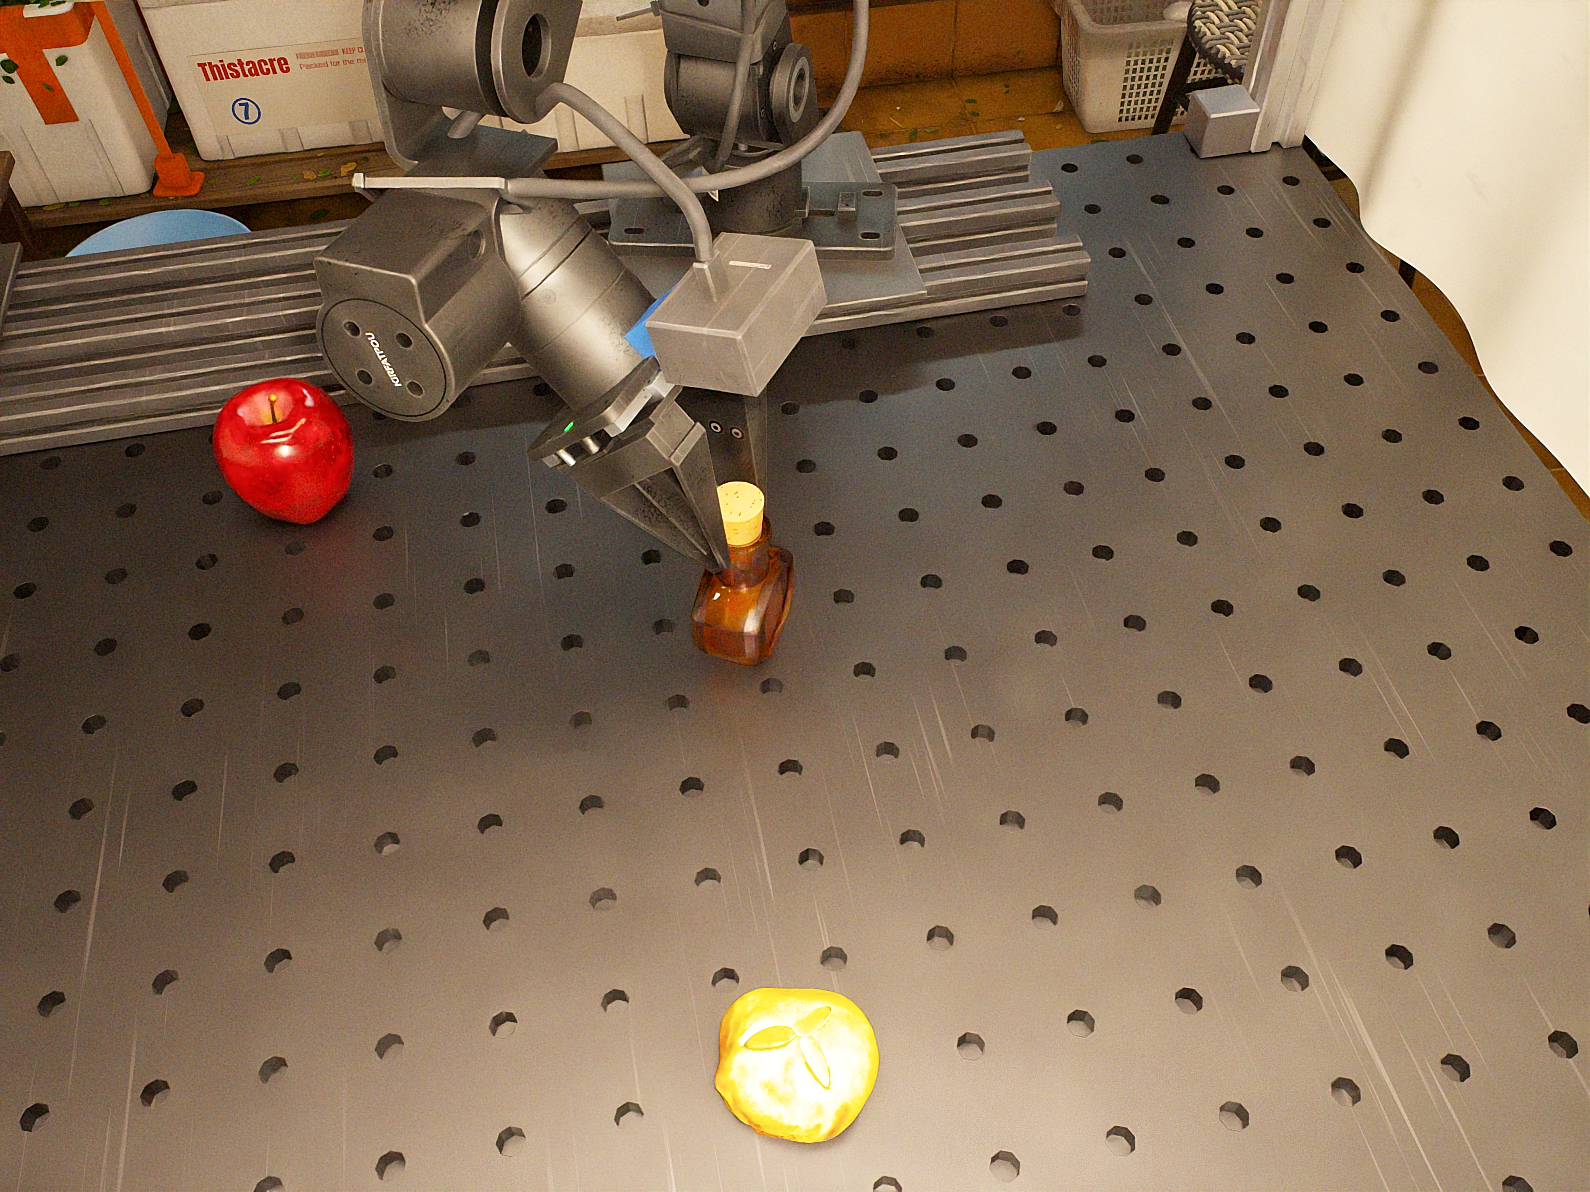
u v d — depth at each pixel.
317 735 0.722
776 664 0.744
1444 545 0.787
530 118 0.547
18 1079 0.610
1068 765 0.700
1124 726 0.714
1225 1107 0.598
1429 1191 0.567
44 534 0.816
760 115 0.812
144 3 1.988
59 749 0.720
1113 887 0.657
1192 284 0.939
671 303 0.559
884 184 0.941
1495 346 0.862
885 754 0.721
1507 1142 0.579
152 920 0.657
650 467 0.609
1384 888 0.653
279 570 0.795
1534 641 0.749
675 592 0.778
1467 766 0.695
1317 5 0.957
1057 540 0.796
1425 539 0.790
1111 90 2.379
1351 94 0.986
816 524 0.809
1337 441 0.841
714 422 0.661
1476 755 0.699
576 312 0.592
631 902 0.657
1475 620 0.753
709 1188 0.574
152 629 0.769
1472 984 0.623
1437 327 0.906
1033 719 0.718
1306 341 0.900
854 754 0.707
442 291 0.525
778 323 0.558
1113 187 1.011
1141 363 0.890
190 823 0.690
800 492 0.824
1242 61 1.740
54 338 0.882
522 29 0.524
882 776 0.698
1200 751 0.704
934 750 0.708
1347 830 0.673
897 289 0.885
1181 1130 0.585
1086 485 0.823
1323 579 0.773
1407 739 0.705
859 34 0.647
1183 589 0.771
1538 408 0.832
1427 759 0.698
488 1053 0.613
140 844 0.683
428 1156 0.585
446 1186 0.577
